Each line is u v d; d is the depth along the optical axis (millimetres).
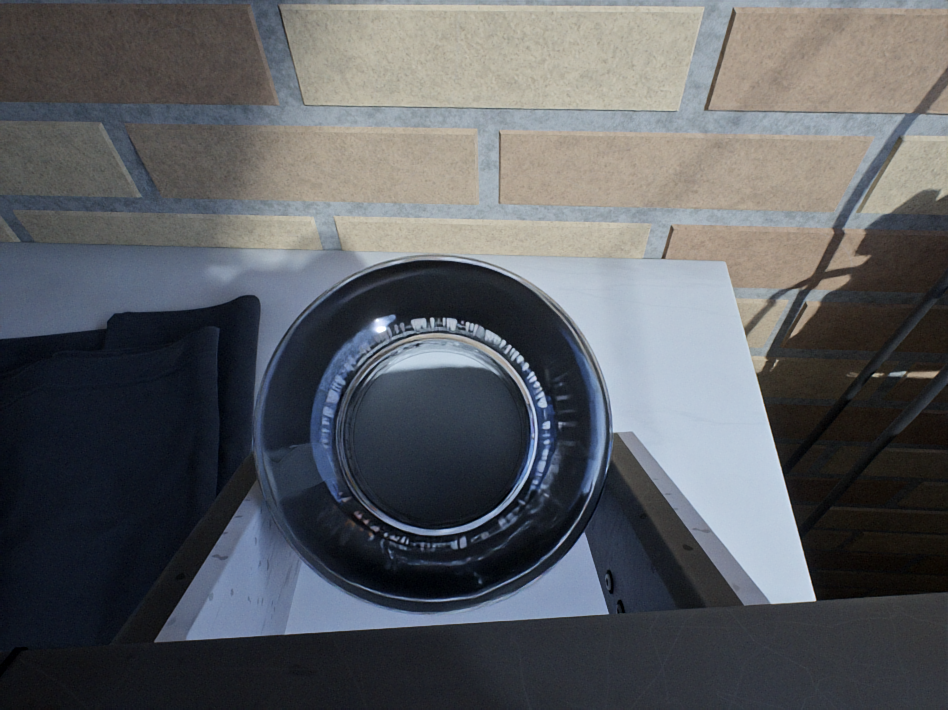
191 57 334
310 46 326
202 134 370
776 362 509
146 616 67
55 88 353
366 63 331
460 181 386
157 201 417
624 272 419
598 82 332
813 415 566
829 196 380
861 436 588
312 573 298
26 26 326
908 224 395
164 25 321
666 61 320
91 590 283
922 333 471
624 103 340
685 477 325
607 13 304
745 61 318
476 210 407
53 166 396
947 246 404
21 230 446
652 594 78
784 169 367
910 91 325
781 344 494
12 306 410
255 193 403
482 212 408
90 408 343
